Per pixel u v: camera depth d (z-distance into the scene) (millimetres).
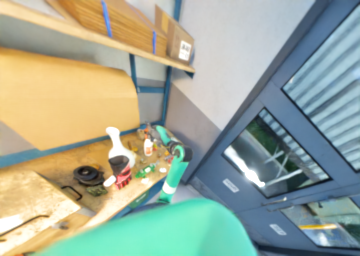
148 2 498
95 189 543
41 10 237
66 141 454
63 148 601
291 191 1125
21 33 334
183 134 1242
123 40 365
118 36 350
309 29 535
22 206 355
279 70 653
